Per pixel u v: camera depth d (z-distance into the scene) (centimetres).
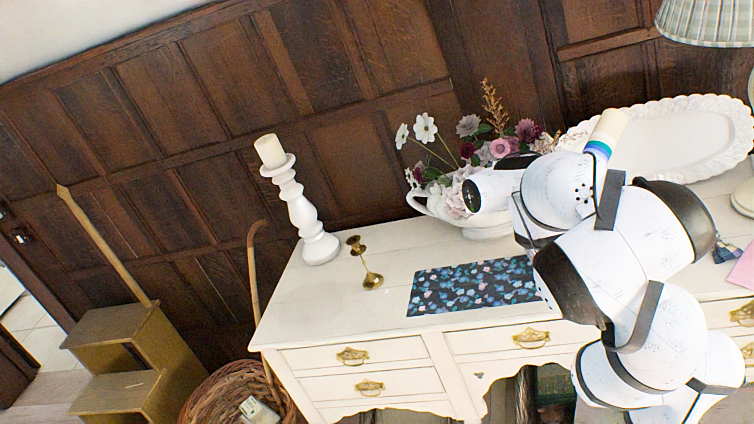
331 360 159.6
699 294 120.9
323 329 154.9
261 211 204.4
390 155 180.7
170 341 245.1
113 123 194.8
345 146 183.2
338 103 174.6
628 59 150.8
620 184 67.9
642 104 157.2
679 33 109.6
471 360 148.8
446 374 153.9
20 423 314.5
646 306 63.4
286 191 171.7
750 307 122.4
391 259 170.7
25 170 216.2
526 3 146.1
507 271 148.1
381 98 169.6
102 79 185.0
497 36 153.1
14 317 430.2
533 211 78.7
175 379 243.6
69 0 172.4
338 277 172.6
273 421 213.8
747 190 135.6
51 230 233.5
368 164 185.4
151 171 203.0
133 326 229.5
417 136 150.1
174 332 248.5
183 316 250.4
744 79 148.1
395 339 149.0
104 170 206.9
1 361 331.3
